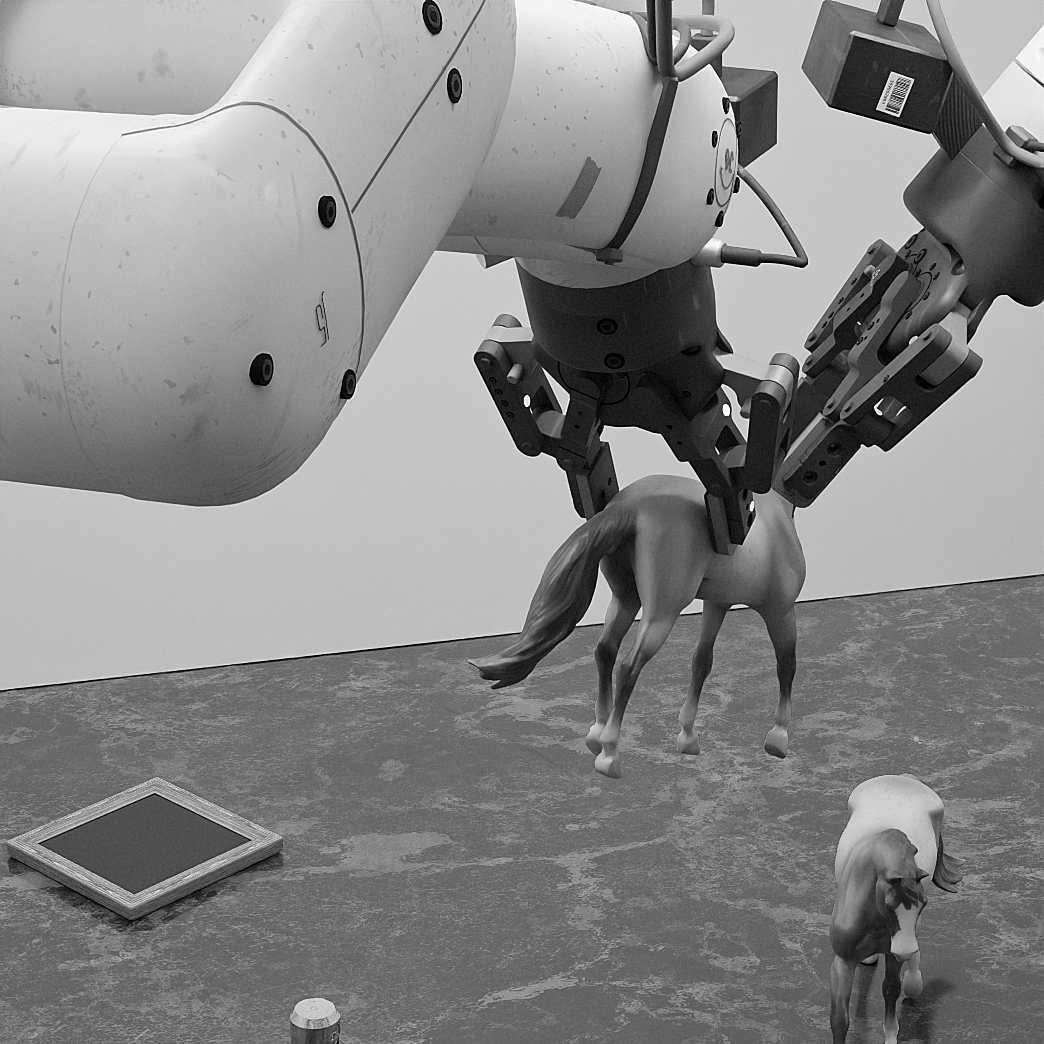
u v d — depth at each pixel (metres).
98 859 1.570
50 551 1.780
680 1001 1.440
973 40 1.828
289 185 0.573
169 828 1.606
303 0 0.605
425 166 0.628
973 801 1.656
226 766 1.700
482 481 1.846
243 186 0.563
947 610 1.933
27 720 1.763
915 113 1.082
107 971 1.468
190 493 0.579
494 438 1.837
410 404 1.812
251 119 0.573
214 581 1.819
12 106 0.609
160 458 0.567
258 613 1.836
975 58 1.833
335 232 0.587
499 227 0.821
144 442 0.565
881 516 1.940
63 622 1.800
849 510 1.931
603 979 1.461
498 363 1.118
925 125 1.084
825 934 1.506
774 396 1.066
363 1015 1.427
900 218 1.861
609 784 1.677
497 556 1.869
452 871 1.573
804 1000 1.441
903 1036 1.408
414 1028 1.415
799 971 1.469
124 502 1.782
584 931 1.509
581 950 1.489
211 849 1.582
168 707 1.781
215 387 0.559
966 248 1.103
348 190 0.593
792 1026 1.417
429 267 1.781
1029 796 1.662
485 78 0.657
